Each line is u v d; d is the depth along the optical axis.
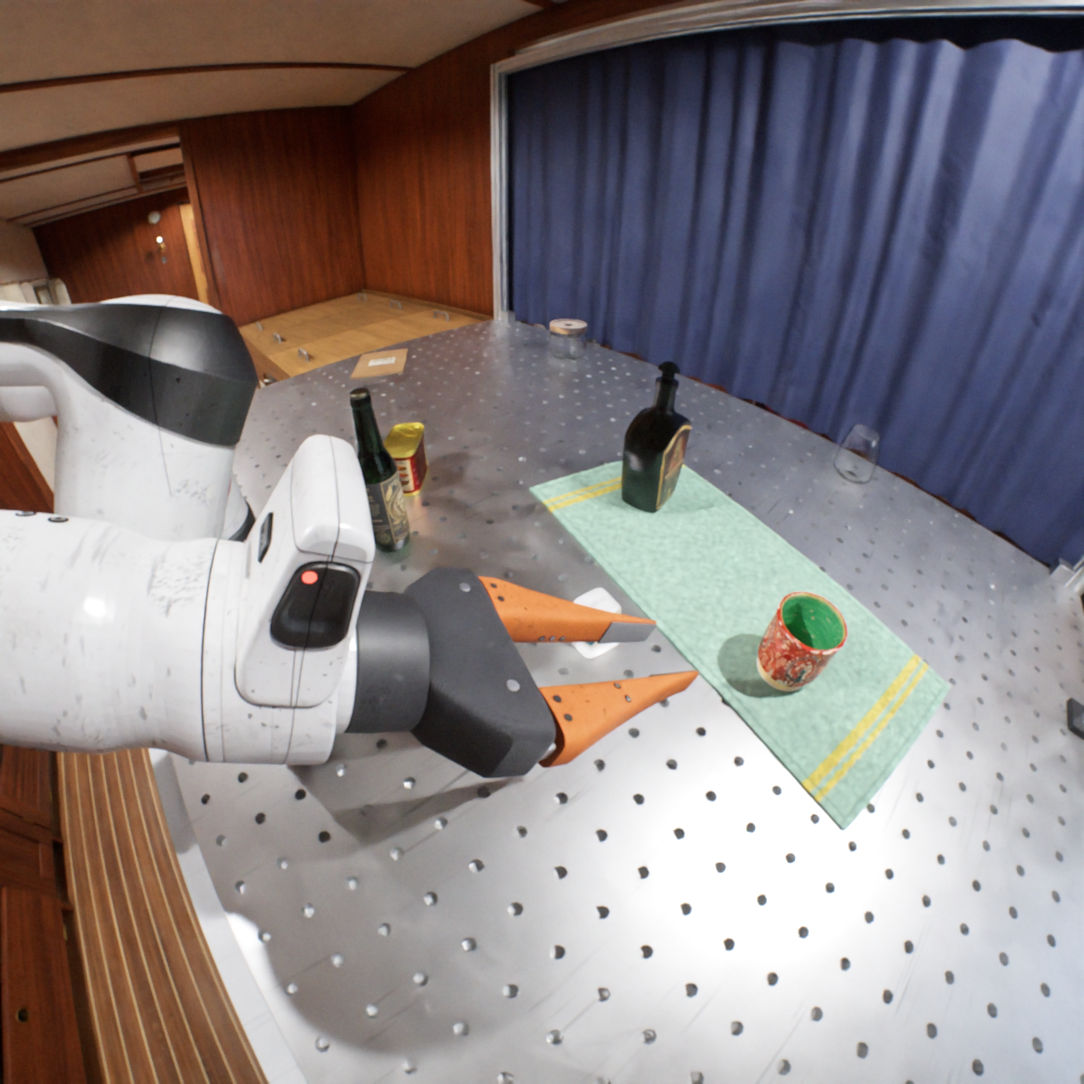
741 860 0.320
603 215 1.107
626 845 0.342
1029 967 0.183
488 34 1.037
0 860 0.573
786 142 0.667
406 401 1.021
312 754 0.140
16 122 0.728
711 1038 0.205
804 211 0.736
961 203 0.484
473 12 0.879
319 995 0.225
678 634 0.521
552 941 0.277
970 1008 0.176
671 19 0.610
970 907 0.237
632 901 0.301
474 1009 0.231
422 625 0.179
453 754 0.177
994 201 0.447
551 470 0.792
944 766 0.353
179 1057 0.513
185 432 0.154
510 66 0.950
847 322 0.779
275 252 2.017
